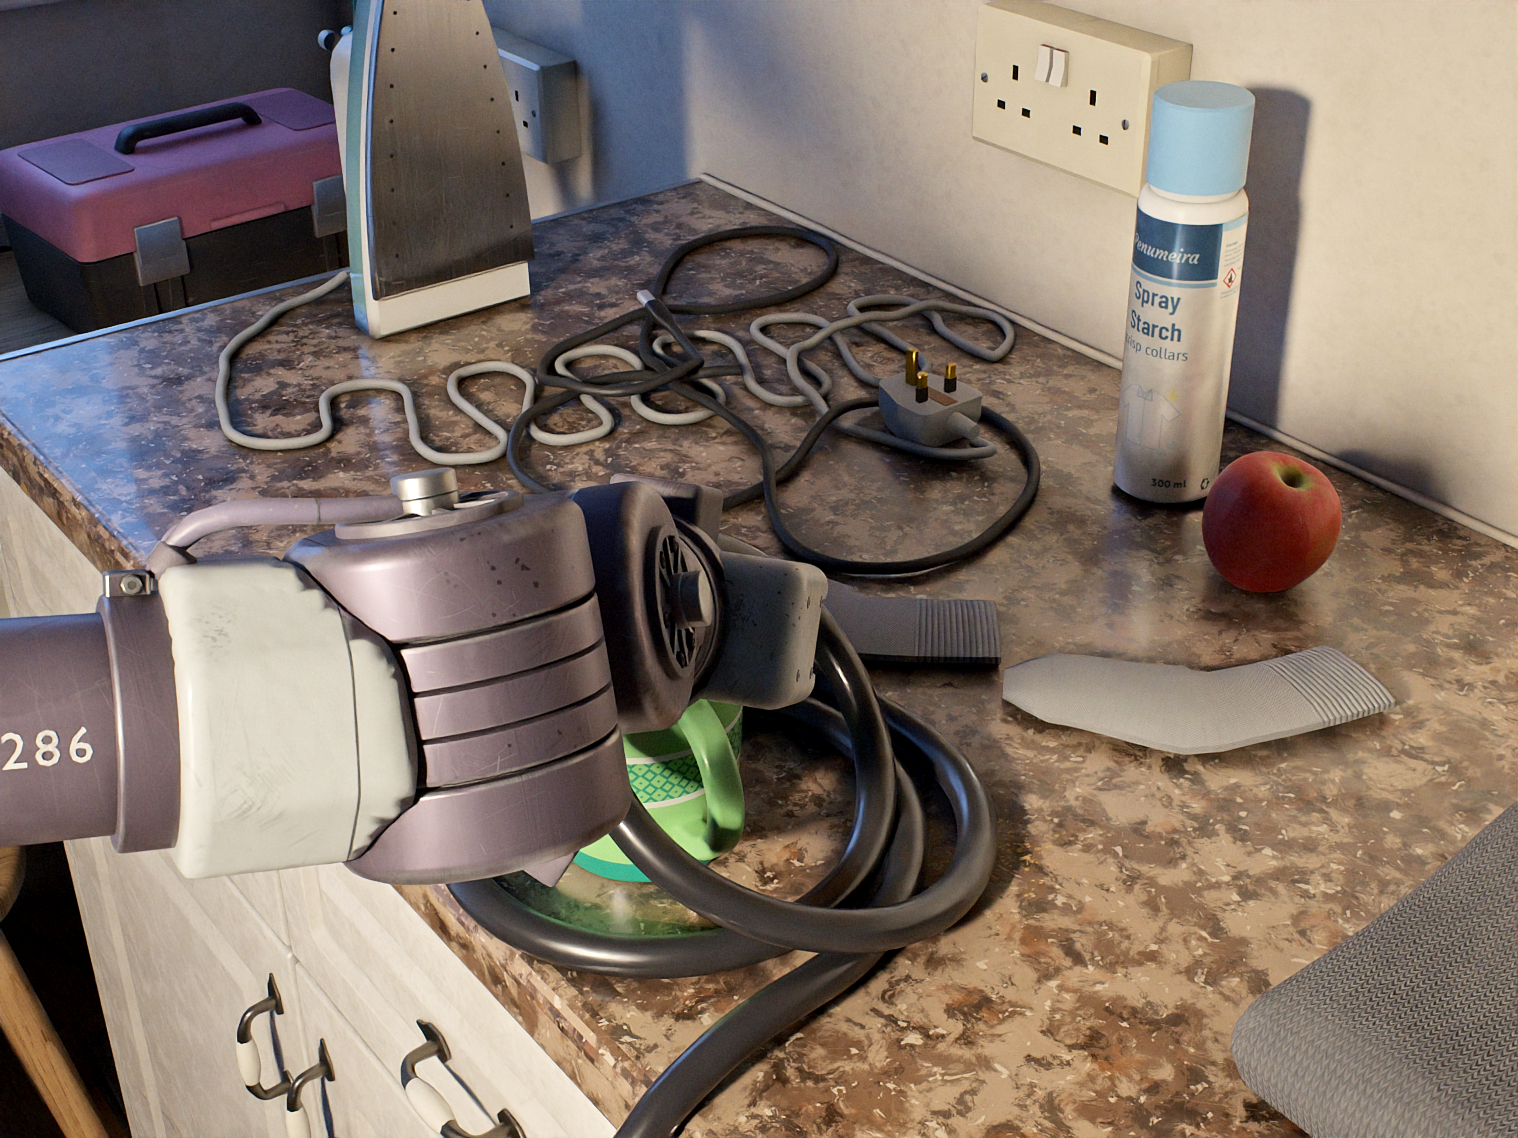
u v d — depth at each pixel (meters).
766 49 1.482
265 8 2.007
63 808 0.434
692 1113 0.727
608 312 1.365
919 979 0.786
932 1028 0.762
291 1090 1.077
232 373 1.287
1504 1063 0.681
